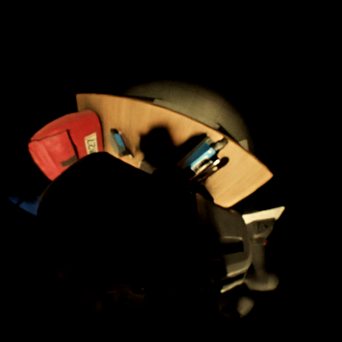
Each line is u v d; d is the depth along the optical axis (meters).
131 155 0.278
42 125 0.534
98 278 0.865
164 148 0.230
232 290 0.539
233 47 0.254
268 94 0.393
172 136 0.202
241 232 0.067
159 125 0.195
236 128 0.761
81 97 0.197
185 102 0.800
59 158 0.146
